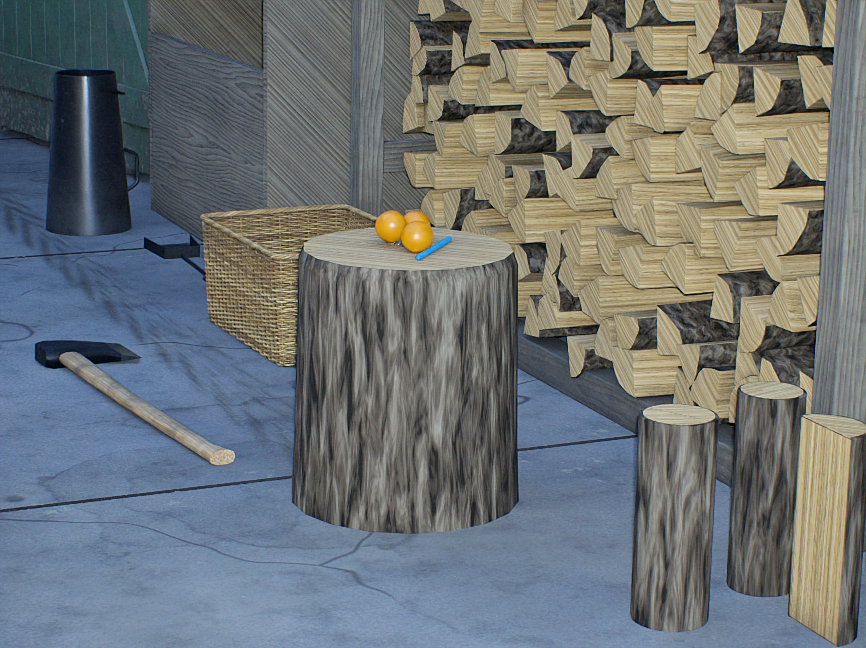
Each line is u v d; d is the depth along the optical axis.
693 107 3.581
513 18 4.067
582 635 2.846
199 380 4.084
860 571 2.822
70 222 5.440
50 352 4.140
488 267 3.209
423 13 4.513
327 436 3.254
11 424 3.772
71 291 4.817
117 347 4.254
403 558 3.129
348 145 4.937
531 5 4.034
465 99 4.334
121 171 5.483
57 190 5.447
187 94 5.406
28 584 2.997
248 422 3.810
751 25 3.299
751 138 3.354
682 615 2.857
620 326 3.765
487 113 4.294
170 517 3.292
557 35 4.048
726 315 3.450
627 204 3.736
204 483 3.461
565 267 3.959
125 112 6.203
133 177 6.318
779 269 3.309
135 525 3.252
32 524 3.248
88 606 2.919
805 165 3.169
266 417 3.843
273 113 4.842
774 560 2.982
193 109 5.368
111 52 6.273
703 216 3.504
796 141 3.189
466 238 3.396
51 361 4.145
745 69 3.354
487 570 3.085
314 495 3.295
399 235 3.316
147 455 3.605
